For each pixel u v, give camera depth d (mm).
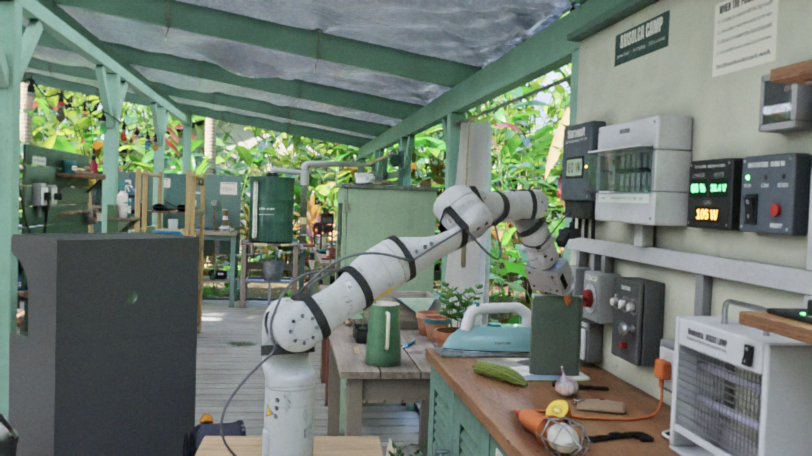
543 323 1972
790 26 1339
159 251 3092
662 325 1759
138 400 3053
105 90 5131
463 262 3628
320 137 9685
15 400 3007
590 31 2191
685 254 1625
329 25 3802
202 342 6799
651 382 1810
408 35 3783
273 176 9298
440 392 2144
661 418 1619
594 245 2108
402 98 5875
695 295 1586
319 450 1563
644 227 1795
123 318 2985
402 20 3414
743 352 1194
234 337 7092
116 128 5389
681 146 1651
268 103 7714
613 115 2068
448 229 1553
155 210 6665
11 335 3026
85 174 4150
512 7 3059
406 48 4065
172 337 3160
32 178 3588
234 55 4716
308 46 4108
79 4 3920
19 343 2979
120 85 5710
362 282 1406
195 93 7600
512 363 2103
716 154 1562
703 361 1405
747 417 1256
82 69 7426
